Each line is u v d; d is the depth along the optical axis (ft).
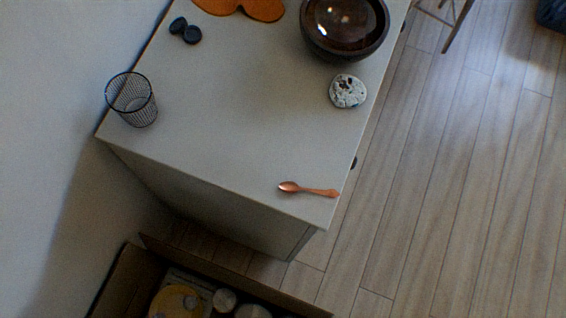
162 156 2.615
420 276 5.523
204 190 2.994
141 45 2.897
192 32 2.860
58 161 2.474
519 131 6.258
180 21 2.847
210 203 3.397
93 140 2.764
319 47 2.635
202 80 2.794
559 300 5.511
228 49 2.878
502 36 6.779
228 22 2.946
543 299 5.505
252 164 2.627
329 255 5.552
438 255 5.621
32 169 2.270
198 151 2.637
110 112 2.691
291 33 2.943
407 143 6.111
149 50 2.846
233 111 2.734
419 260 5.588
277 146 2.672
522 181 6.010
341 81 2.771
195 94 2.760
